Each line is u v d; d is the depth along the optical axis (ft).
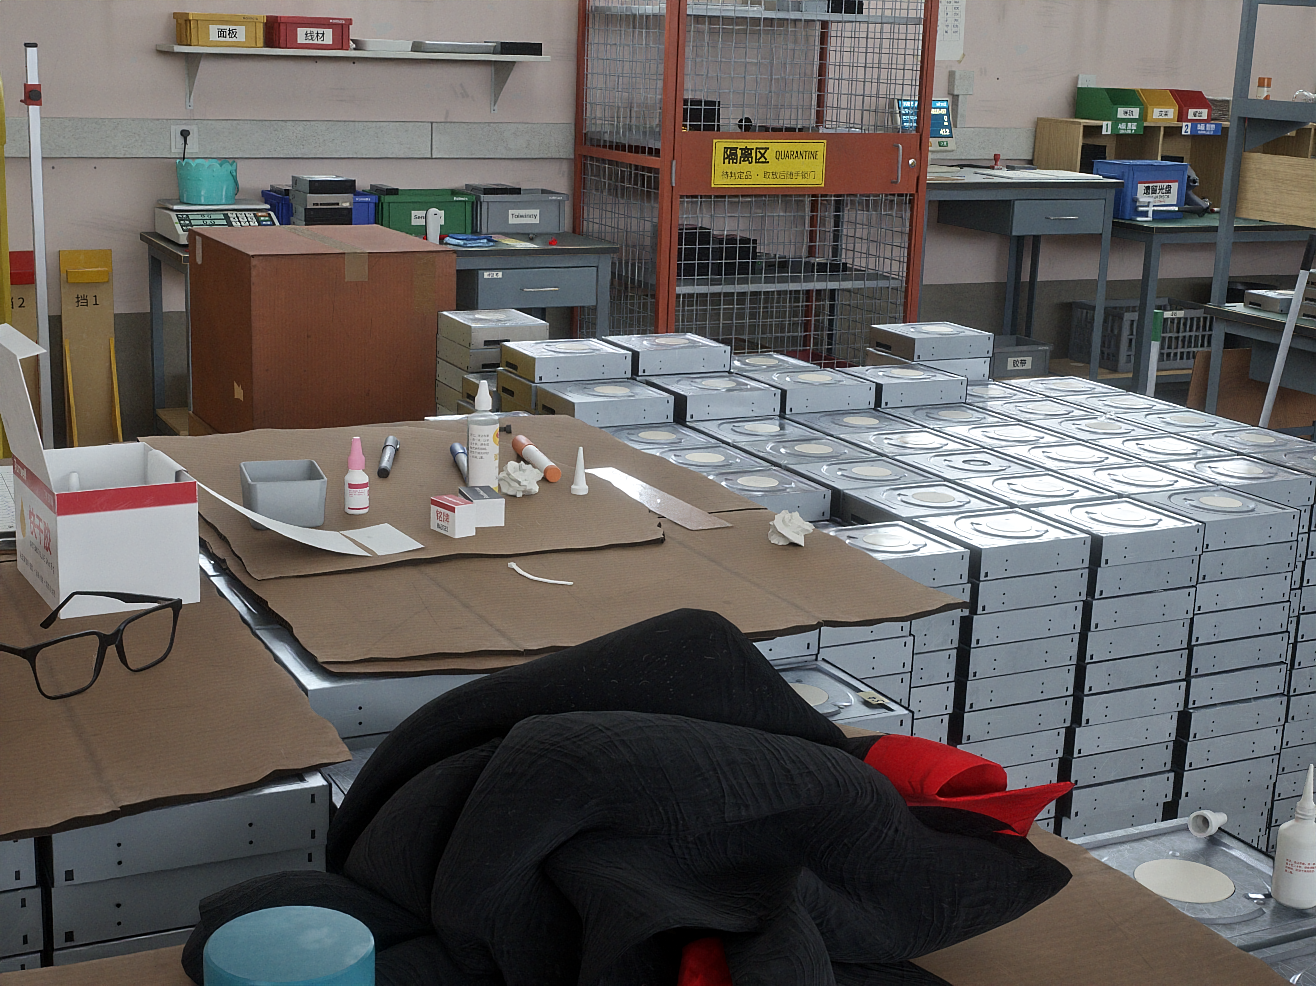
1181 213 23.322
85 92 19.128
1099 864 3.501
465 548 5.377
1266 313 16.216
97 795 3.694
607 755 2.741
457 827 2.785
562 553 5.431
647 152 19.859
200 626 4.734
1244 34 16.022
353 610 4.837
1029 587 7.511
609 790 2.725
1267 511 8.135
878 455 8.913
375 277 12.632
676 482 6.323
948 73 23.624
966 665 7.486
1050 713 7.734
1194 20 25.134
